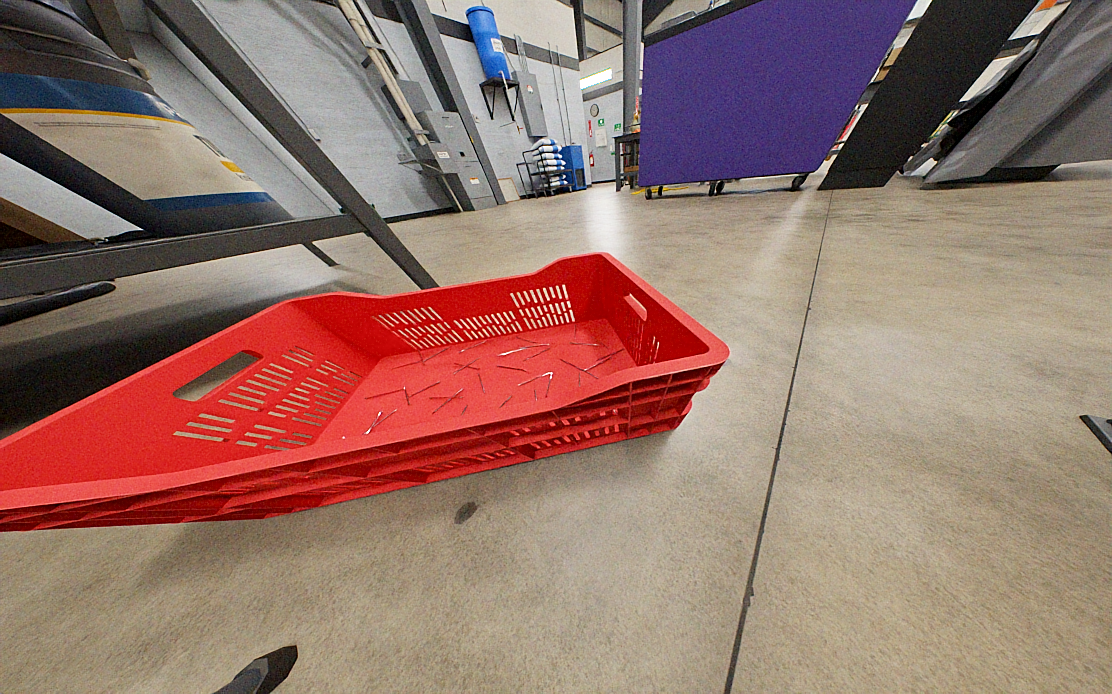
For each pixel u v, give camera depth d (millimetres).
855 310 504
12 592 249
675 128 2052
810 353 413
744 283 666
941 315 461
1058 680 151
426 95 3413
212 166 476
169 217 465
